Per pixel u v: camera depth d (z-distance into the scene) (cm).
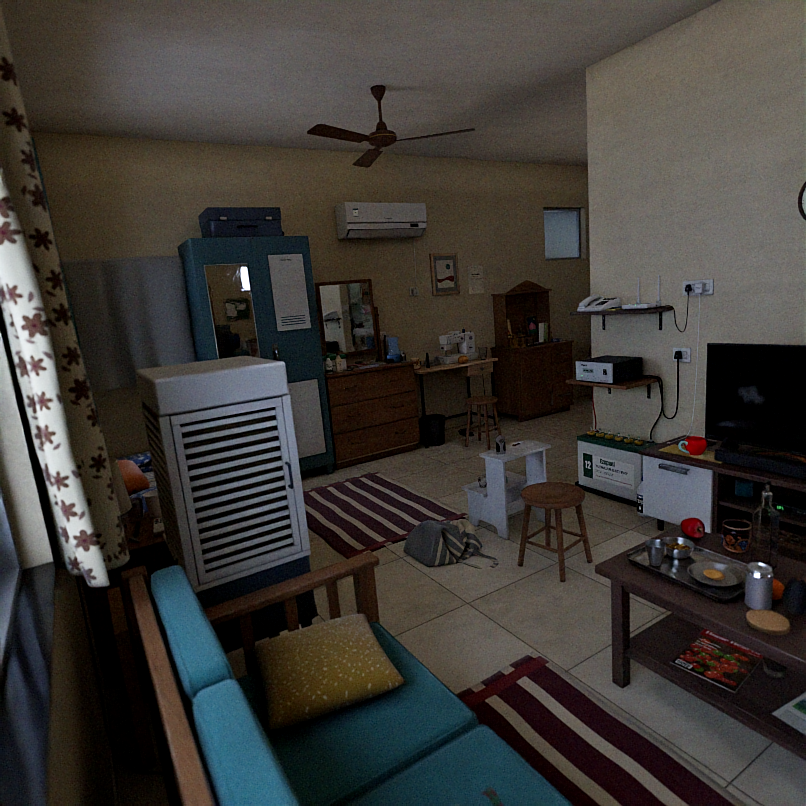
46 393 112.1
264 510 177.0
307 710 135.3
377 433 490.8
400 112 401.3
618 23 291.7
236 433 170.7
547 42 306.9
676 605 164.9
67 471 115.2
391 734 133.0
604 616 237.6
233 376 166.3
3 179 104.5
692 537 201.9
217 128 400.2
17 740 71.8
